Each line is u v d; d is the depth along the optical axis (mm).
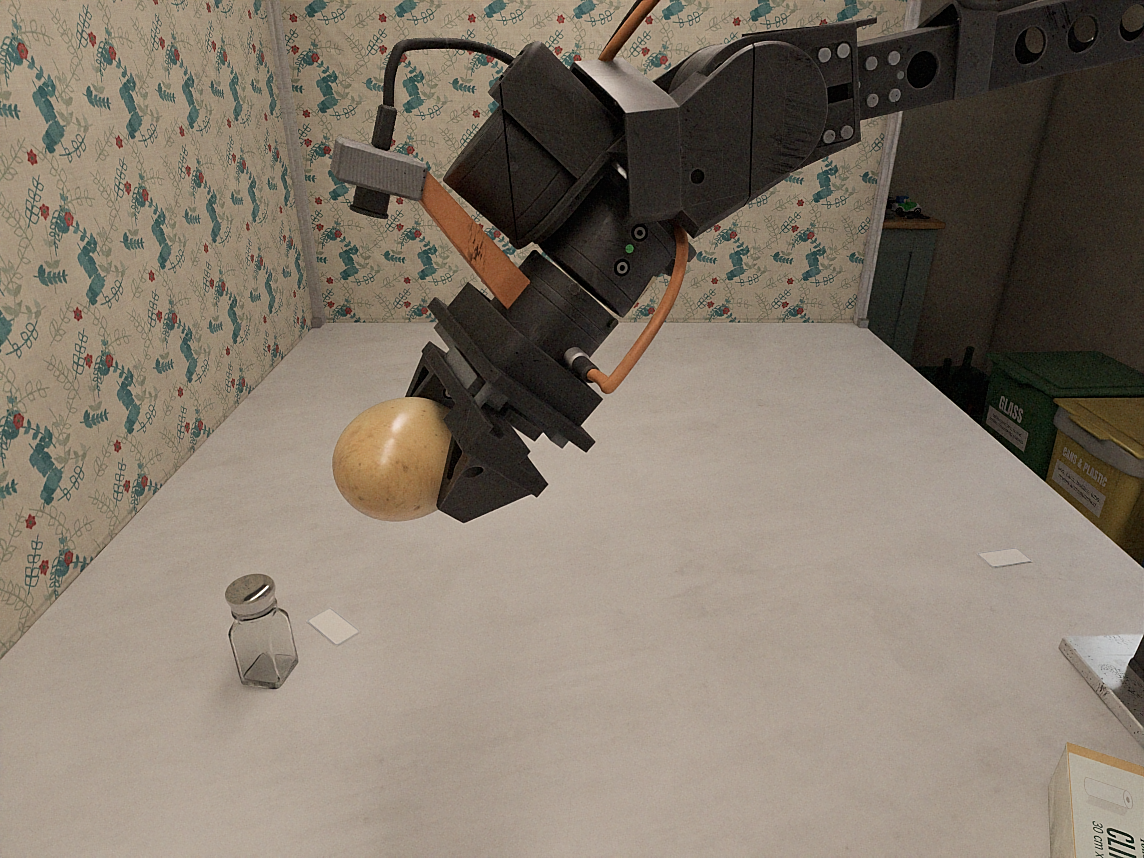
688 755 581
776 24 1327
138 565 795
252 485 950
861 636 706
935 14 343
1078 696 637
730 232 1493
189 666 661
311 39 1318
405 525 871
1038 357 2132
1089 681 647
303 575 783
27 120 701
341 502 915
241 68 1181
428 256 1499
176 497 921
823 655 682
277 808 535
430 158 1415
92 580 770
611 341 1461
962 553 828
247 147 1206
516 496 334
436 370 353
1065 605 747
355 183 302
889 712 621
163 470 950
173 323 976
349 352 1393
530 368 336
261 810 533
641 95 312
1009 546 841
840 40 315
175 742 586
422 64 1342
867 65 333
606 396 1217
